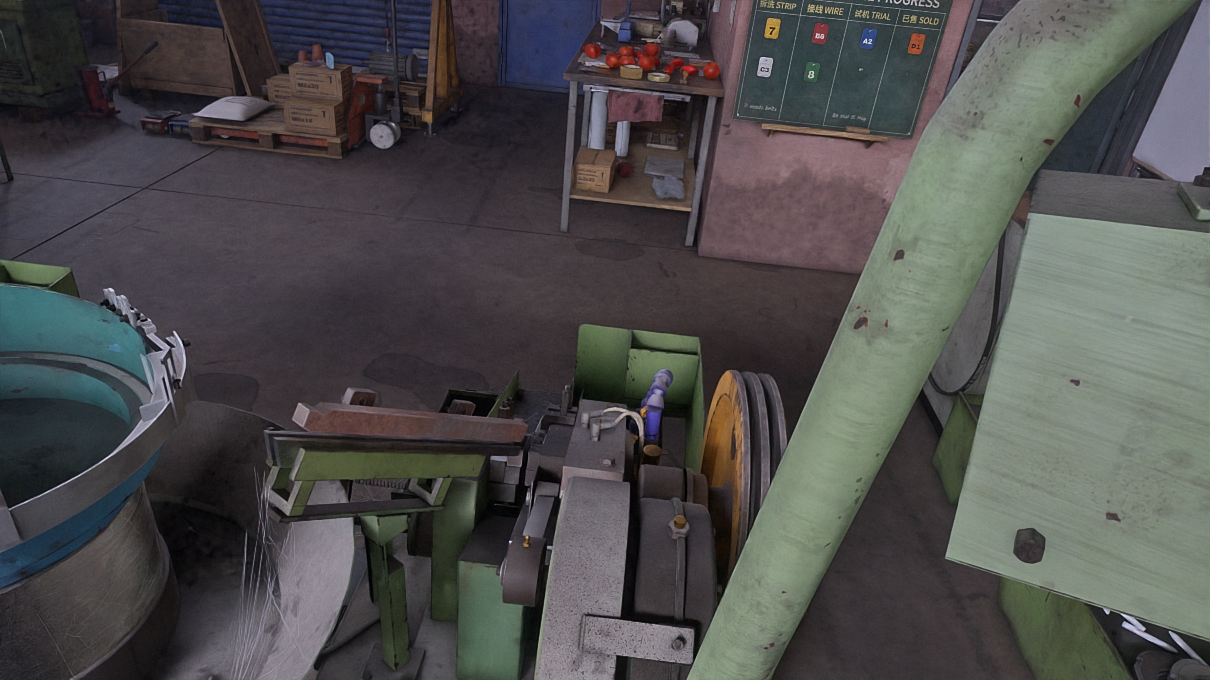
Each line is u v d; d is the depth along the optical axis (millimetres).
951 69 3520
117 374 906
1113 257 440
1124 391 449
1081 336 455
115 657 826
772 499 458
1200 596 448
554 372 2962
